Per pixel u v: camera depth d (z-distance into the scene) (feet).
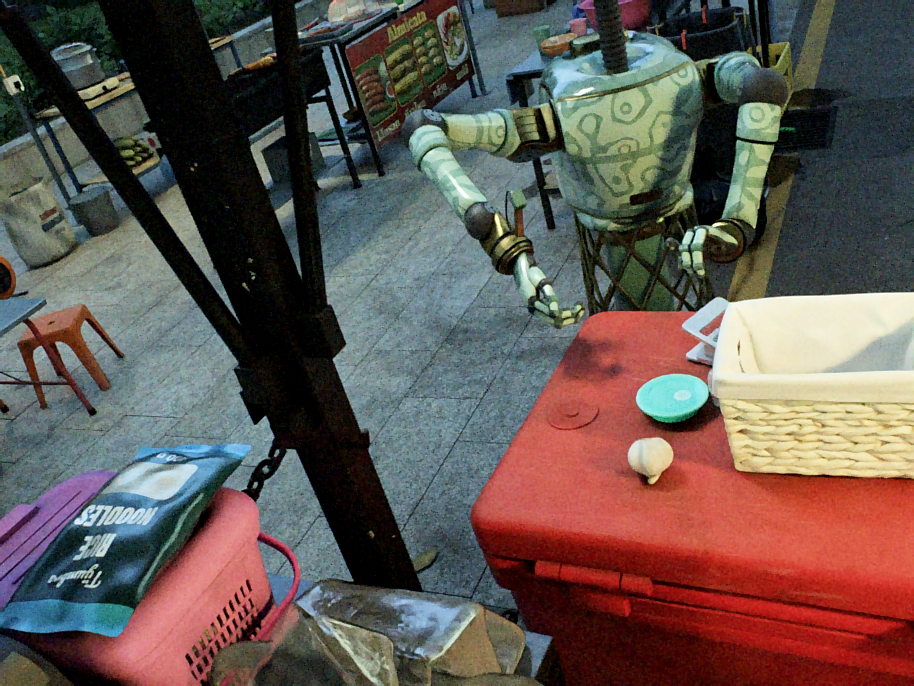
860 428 2.954
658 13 11.855
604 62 5.044
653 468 3.283
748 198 4.390
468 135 4.741
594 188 5.220
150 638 2.534
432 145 4.416
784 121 14.318
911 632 2.790
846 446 3.013
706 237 4.081
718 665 3.348
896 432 2.902
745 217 4.424
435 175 4.381
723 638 3.186
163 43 2.317
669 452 3.294
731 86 4.604
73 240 18.410
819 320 3.261
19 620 2.559
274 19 2.593
